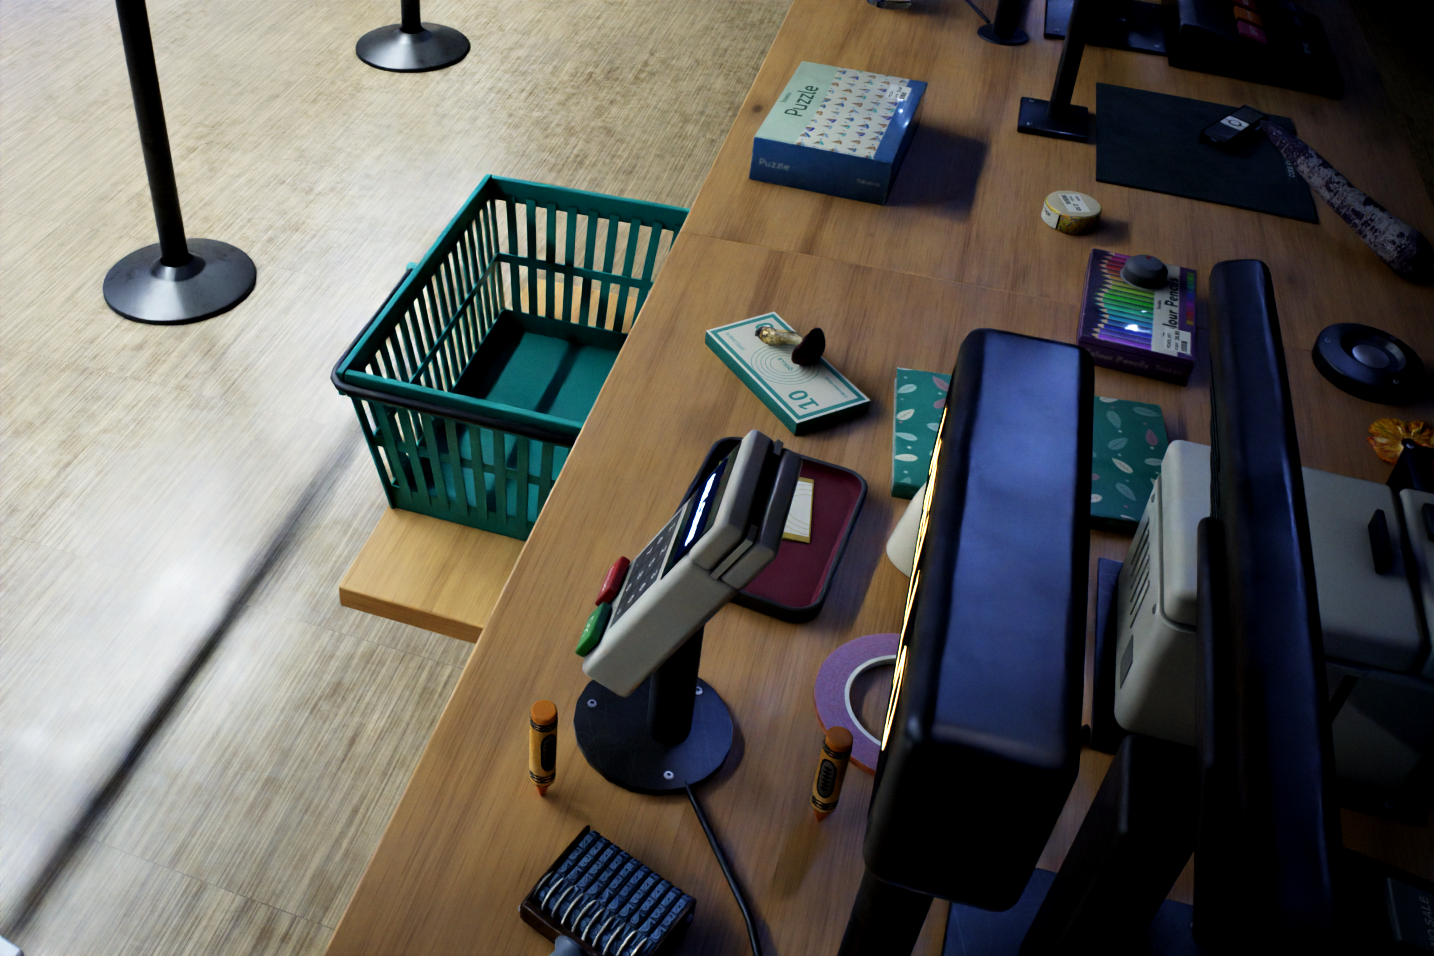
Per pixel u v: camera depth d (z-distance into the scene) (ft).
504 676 2.890
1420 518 2.580
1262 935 1.136
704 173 10.725
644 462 3.435
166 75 12.355
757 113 4.980
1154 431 3.427
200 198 10.545
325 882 5.811
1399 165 4.655
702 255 4.212
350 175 10.802
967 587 1.203
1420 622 2.367
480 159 10.979
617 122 11.457
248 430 8.259
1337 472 3.347
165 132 8.845
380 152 11.104
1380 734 2.465
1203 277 4.072
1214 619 1.689
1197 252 4.185
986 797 1.088
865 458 3.434
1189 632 2.503
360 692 6.633
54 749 6.389
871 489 3.341
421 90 12.020
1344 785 2.573
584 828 2.500
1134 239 4.249
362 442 8.149
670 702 2.638
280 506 7.709
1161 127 4.842
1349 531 2.560
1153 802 1.850
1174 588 2.484
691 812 2.615
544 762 2.551
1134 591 2.808
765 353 3.722
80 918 5.679
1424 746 2.441
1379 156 4.707
